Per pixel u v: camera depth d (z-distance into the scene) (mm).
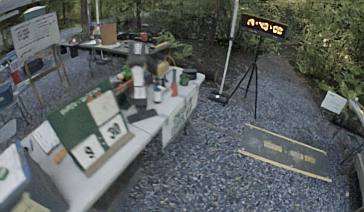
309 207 990
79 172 609
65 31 9584
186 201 1199
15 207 205
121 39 2572
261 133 1905
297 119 2187
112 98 718
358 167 884
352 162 1039
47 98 2247
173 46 4524
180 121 1265
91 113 633
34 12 3725
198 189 1299
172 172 1444
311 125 2063
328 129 1970
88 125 624
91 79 2866
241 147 1714
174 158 1577
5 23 2757
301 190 1184
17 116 1742
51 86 2594
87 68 3315
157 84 1023
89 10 2887
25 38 1459
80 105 579
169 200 1199
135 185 1283
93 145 643
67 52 4538
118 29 5222
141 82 831
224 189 1300
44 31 1750
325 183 1174
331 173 1267
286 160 1528
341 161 1380
